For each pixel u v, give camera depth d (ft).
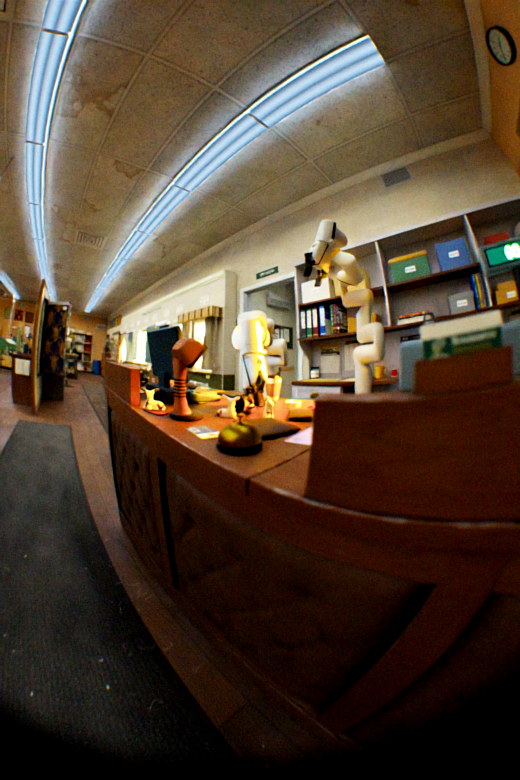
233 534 0.812
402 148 4.773
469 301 3.188
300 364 7.771
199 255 14.192
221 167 7.136
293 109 4.343
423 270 4.277
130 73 3.189
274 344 4.356
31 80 2.084
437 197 4.379
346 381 5.257
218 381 10.007
